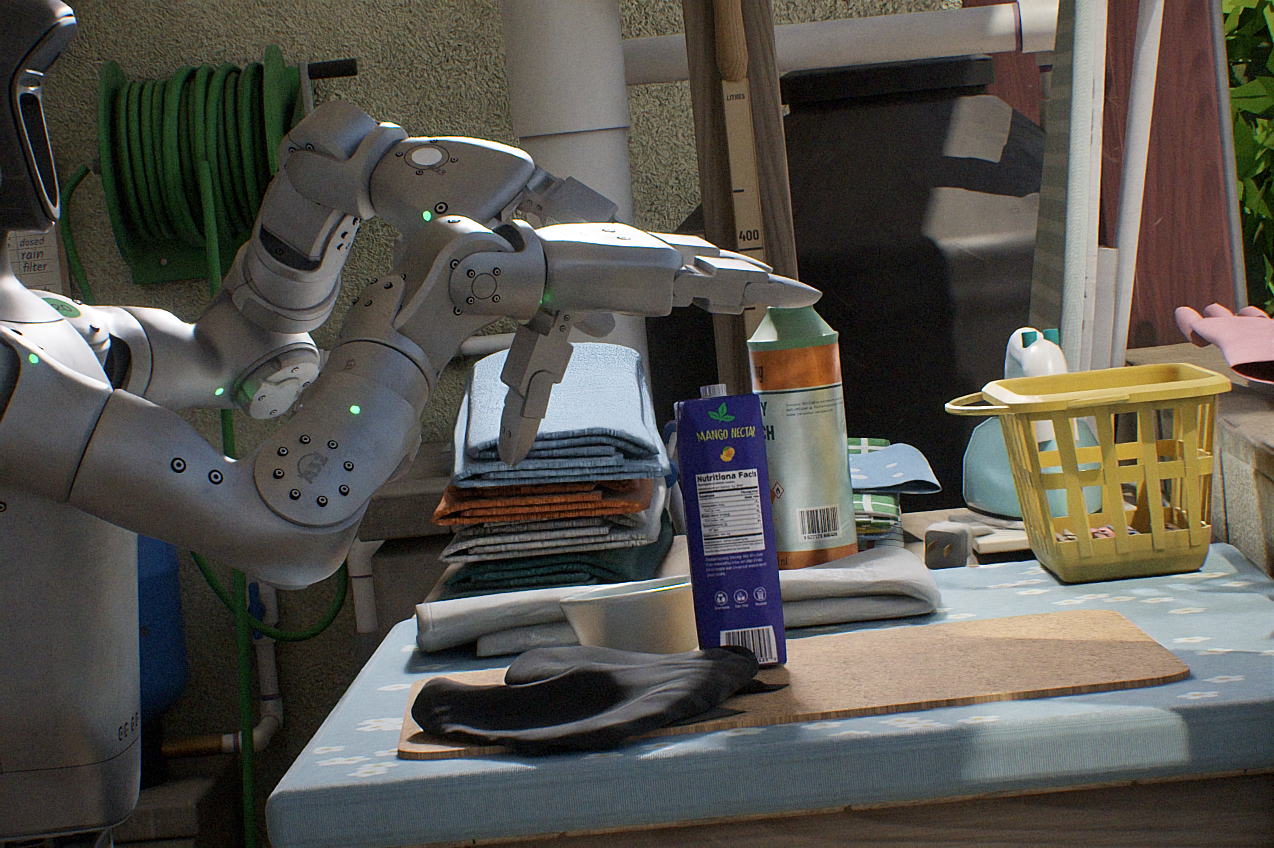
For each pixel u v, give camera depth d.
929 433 3.834
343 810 1.883
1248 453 2.495
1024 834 1.916
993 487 2.744
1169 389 2.344
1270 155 9.883
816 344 2.566
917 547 2.764
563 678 1.972
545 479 2.603
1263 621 2.136
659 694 1.941
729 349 3.647
